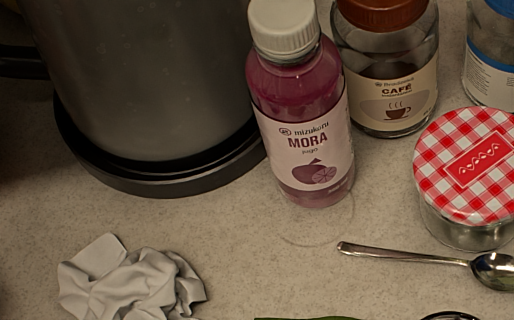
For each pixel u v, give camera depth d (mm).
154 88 499
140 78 490
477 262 548
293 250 565
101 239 564
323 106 471
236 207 580
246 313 548
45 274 564
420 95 559
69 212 583
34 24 470
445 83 618
